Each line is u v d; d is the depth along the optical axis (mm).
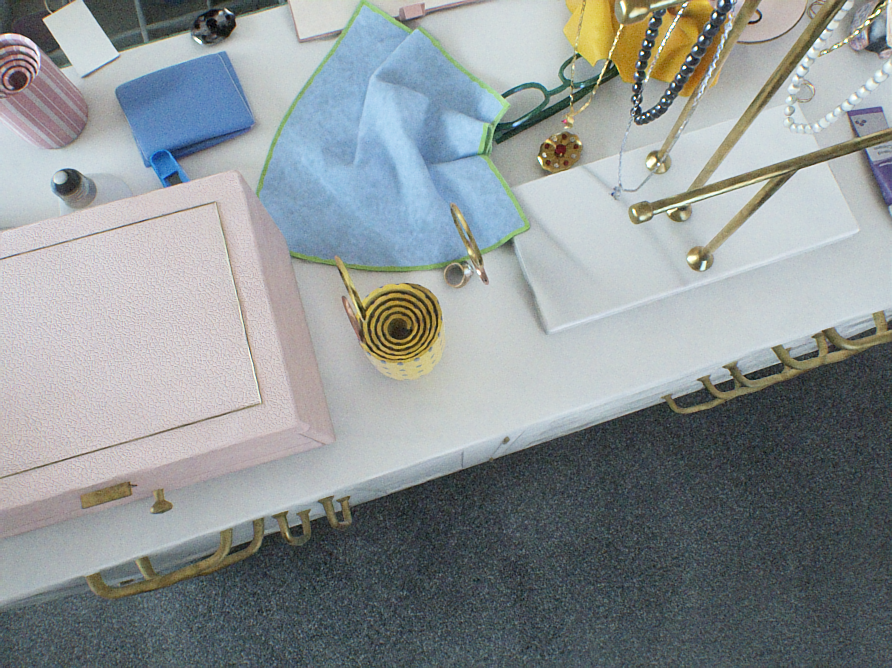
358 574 1408
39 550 535
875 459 1459
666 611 1392
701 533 1426
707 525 1429
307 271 586
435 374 566
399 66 618
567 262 568
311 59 631
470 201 582
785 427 1474
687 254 568
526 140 613
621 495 1443
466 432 556
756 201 452
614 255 569
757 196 448
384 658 1372
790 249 570
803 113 599
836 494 1443
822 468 1455
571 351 570
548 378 565
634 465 1456
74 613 1391
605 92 624
